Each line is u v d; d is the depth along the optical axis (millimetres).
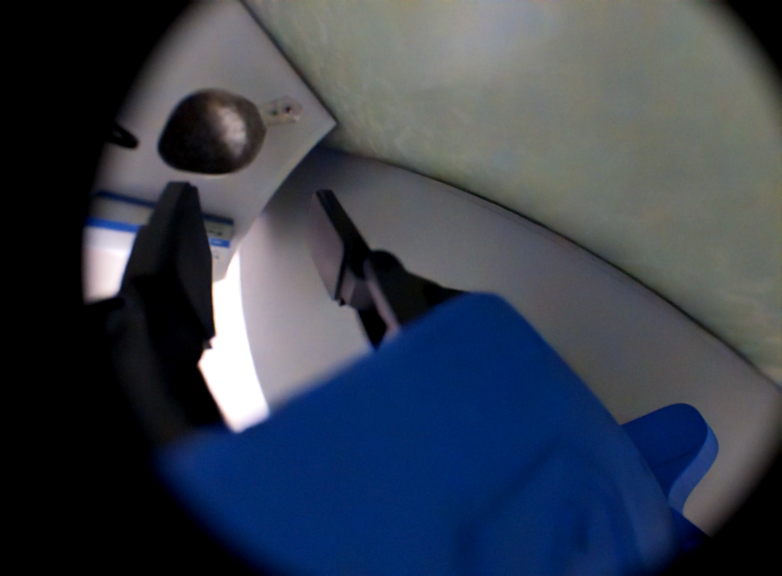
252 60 77
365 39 67
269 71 97
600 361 101
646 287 111
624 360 96
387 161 239
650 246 83
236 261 478
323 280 60
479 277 147
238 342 565
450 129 116
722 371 61
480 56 57
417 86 91
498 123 89
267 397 155
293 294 200
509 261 145
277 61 97
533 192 124
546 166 96
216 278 148
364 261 55
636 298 108
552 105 62
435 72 76
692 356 77
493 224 161
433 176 201
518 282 138
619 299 112
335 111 176
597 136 60
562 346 113
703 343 76
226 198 130
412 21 50
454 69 69
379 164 245
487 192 164
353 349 151
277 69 102
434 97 94
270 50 84
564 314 120
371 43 69
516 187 132
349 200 232
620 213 84
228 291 477
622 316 107
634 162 57
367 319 57
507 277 141
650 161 51
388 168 234
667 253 75
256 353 187
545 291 130
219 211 128
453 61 65
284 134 154
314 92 153
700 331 80
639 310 104
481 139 109
